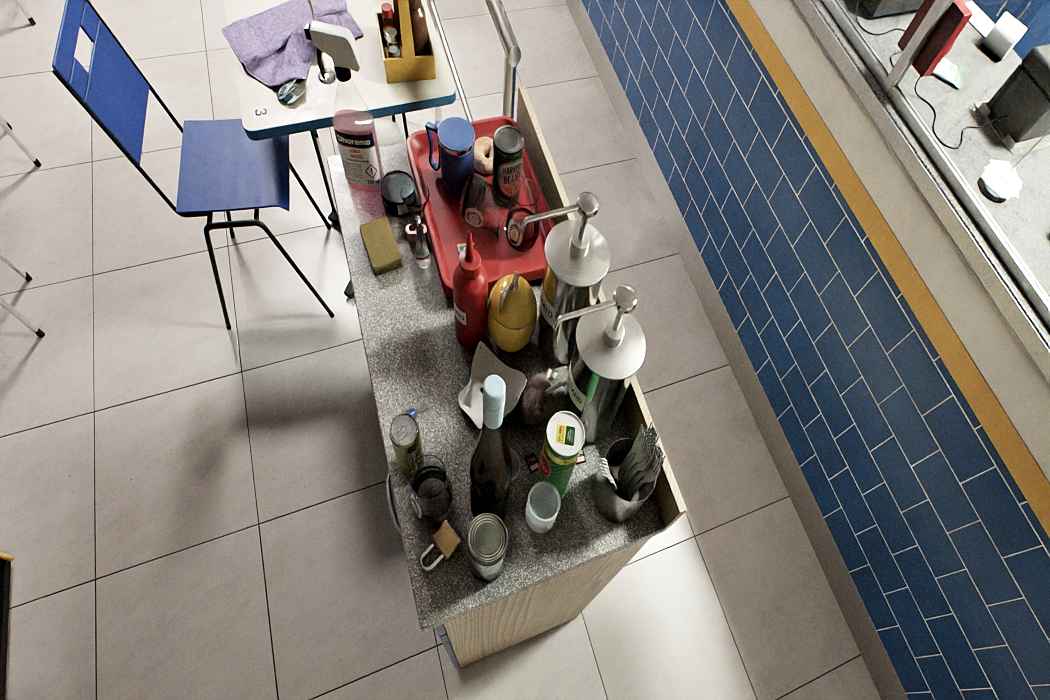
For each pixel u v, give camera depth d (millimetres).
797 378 1808
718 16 1800
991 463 1251
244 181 1632
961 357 1264
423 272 998
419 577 799
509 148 950
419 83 1438
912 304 1353
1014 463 1201
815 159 1545
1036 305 1103
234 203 1598
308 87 1384
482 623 1034
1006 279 1129
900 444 1477
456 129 961
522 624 1308
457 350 946
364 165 998
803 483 1896
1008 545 1254
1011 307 1124
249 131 1312
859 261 1477
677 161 2210
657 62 2196
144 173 1464
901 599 1587
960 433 1307
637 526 868
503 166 968
